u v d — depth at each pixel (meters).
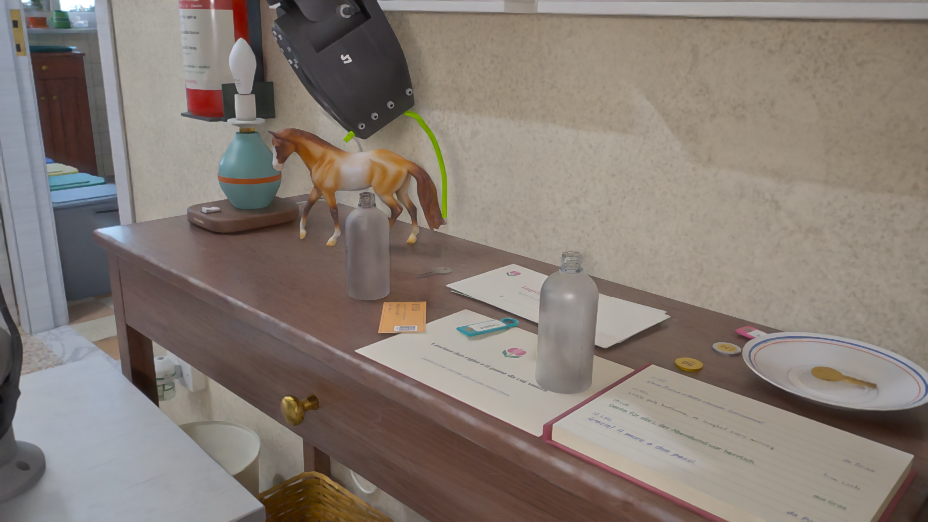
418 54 1.049
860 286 0.709
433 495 0.651
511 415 0.581
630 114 0.839
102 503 0.661
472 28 0.972
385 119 0.688
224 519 0.644
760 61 0.729
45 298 2.661
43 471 0.701
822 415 0.597
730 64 0.750
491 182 1.004
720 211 0.789
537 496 0.563
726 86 0.758
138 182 1.778
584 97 0.876
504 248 1.012
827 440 0.533
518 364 0.667
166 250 0.967
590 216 0.905
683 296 0.840
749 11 0.649
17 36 2.426
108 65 1.733
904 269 0.680
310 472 1.331
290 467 1.552
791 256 0.748
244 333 0.828
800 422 0.557
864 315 0.712
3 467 0.672
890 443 0.559
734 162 0.768
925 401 0.579
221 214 1.059
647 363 0.649
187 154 1.580
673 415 0.562
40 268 2.626
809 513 0.453
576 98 0.884
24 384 0.866
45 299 2.662
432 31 1.021
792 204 0.737
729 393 0.598
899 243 0.678
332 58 0.641
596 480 0.507
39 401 0.829
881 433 0.572
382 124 0.689
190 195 1.609
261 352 0.810
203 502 0.666
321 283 0.862
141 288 1.001
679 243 0.830
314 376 0.746
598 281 0.892
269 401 0.820
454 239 1.047
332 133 1.221
